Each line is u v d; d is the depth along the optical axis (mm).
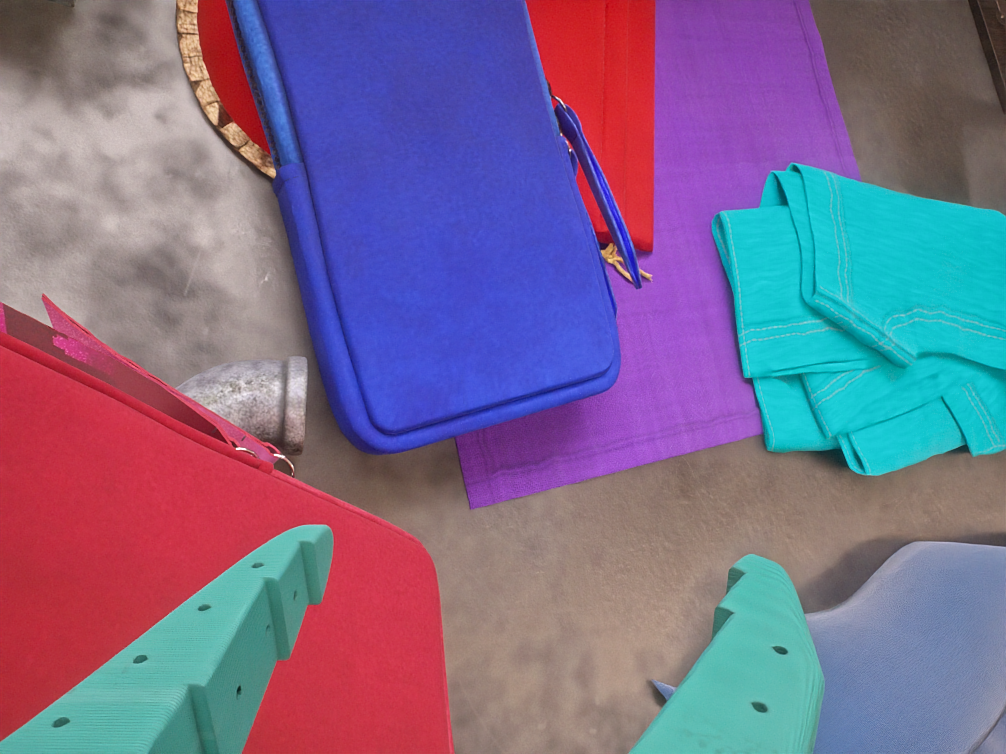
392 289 242
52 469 154
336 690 190
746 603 94
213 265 264
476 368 253
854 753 271
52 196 248
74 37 261
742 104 384
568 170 285
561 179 279
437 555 276
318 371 272
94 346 194
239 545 185
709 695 79
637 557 309
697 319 345
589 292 277
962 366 395
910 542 372
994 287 401
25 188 246
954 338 388
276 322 269
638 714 295
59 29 260
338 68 244
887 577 350
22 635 135
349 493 267
